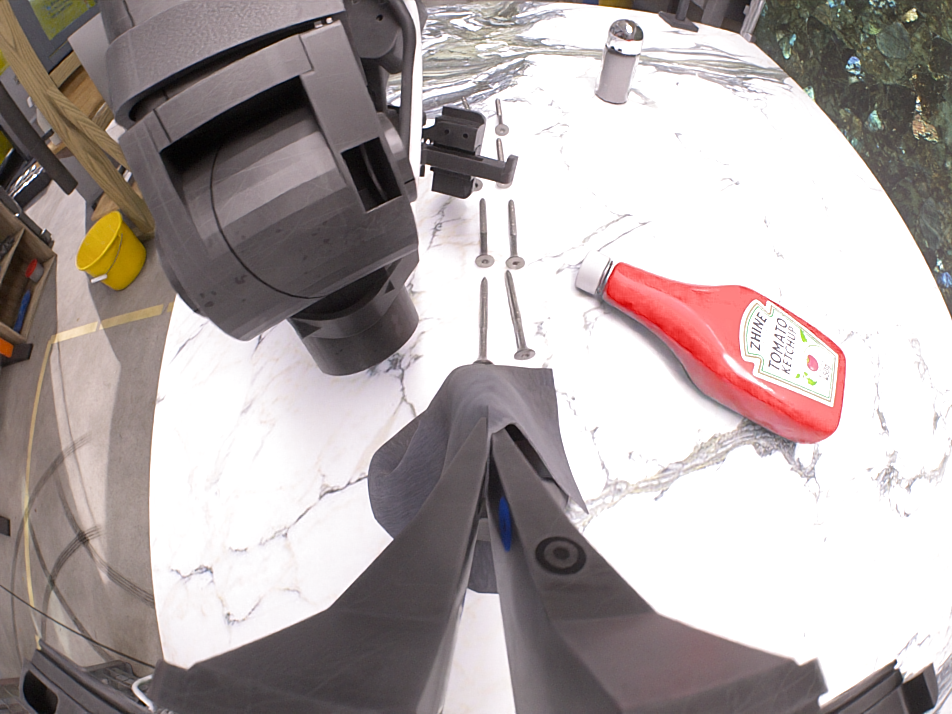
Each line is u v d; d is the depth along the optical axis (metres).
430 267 0.283
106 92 0.583
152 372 1.052
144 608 0.760
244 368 0.254
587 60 0.412
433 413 0.230
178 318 0.270
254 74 0.062
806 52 0.400
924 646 0.142
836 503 0.212
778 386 0.199
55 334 1.118
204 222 0.073
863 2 0.225
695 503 0.220
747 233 0.302
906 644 0.151
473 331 0.263
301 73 0.067
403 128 0.164
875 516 0.204
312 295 0.102
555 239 0.293
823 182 0.345
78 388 1.024
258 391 0.247
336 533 0.214
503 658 0.187
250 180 0.075
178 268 0.073
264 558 0.206
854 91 0.342
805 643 0.174
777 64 0.483
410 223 0.099
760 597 0.193
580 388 0.249
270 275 0.086
